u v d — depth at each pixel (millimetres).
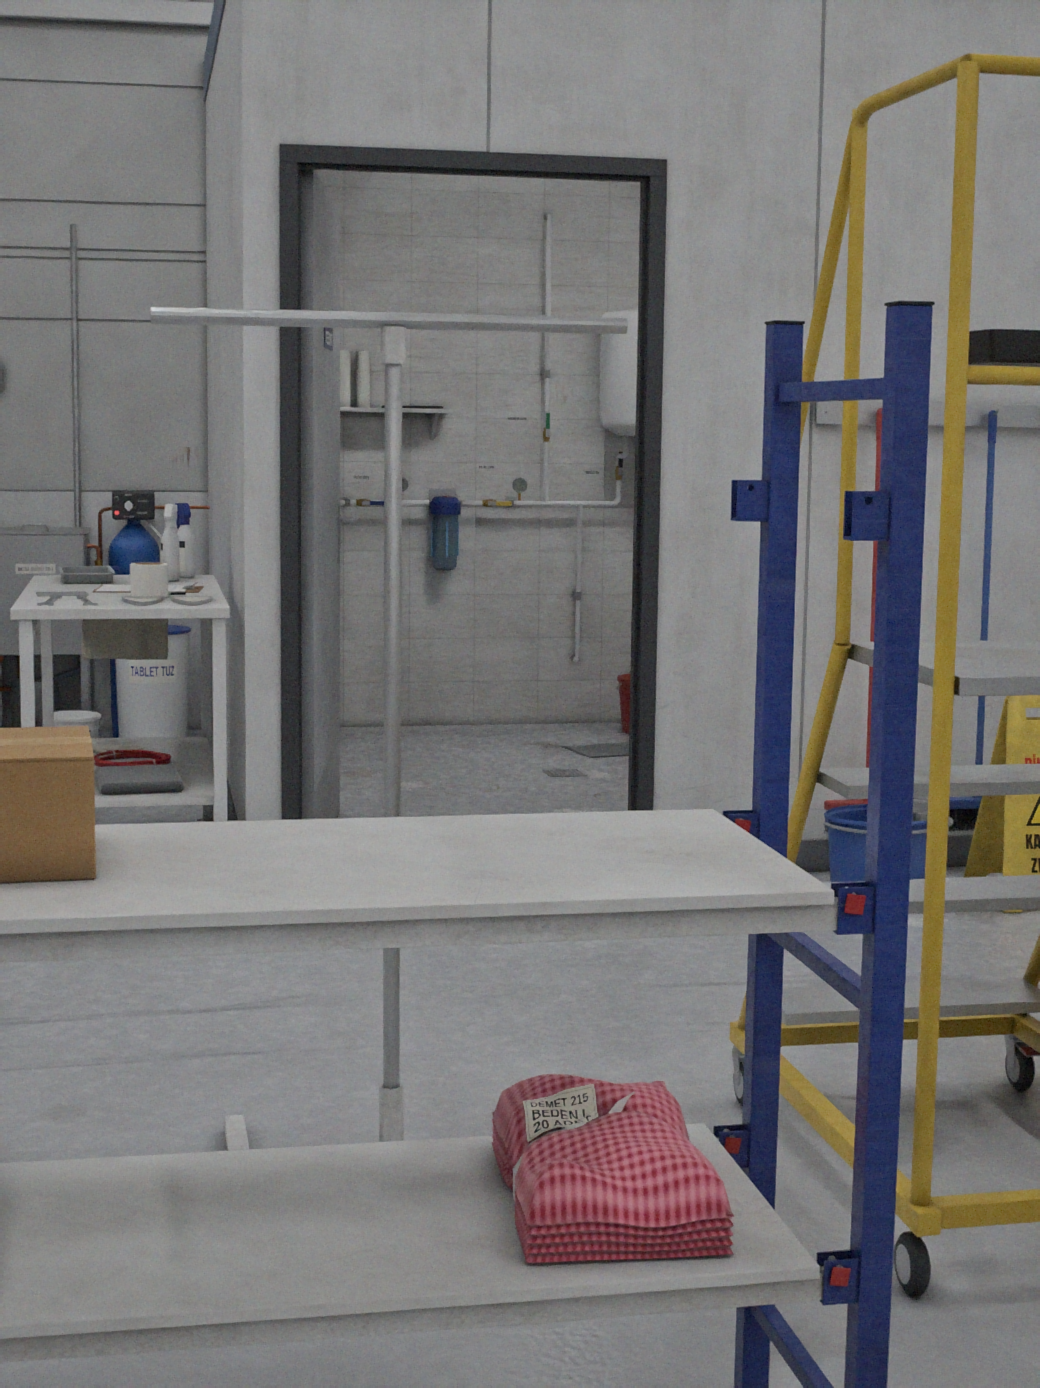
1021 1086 4032
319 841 2368
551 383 8823
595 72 5594
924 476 2108
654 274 5698
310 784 5826
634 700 5906
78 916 1993
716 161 5699
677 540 5837
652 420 5758
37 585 6111
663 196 5671
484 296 8709
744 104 5692
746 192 5730
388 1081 3585
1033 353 2912
